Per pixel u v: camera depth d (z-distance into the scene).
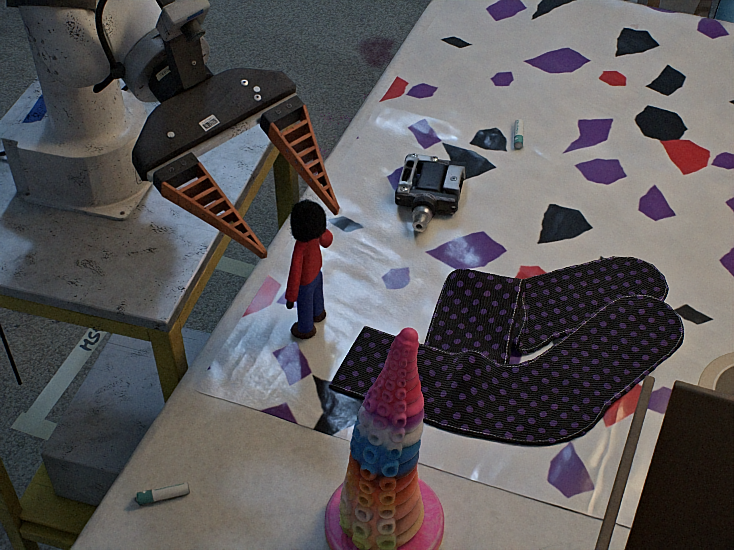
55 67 0.924
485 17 1.423
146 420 1.500
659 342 1.031
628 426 0.968
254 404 0.989
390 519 0.839
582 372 1.007
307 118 0.943
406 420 0.791
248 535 0.897
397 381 0.777
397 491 0.825
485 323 1.044
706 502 0.458
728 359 0.957
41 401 1.929
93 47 0.912
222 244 1.201
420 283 1.092
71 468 1.466
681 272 1.099
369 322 1.057
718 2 2.742
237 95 0.934
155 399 1.525
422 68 1.345
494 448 0.954
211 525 0.903
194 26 0.866
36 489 1.542
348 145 1.244
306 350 1.033
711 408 0.419
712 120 1.270
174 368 1.139
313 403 0.989
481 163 1.219
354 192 1.187
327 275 1.101
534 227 1.147
